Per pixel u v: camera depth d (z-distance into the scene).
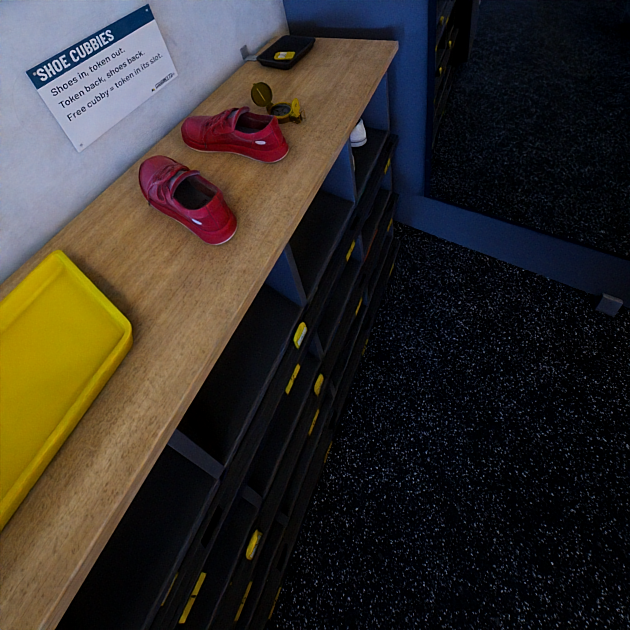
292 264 0.575
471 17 0.761
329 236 0.753
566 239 0.897
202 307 0.416
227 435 0.512
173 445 0.383
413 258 1.252
